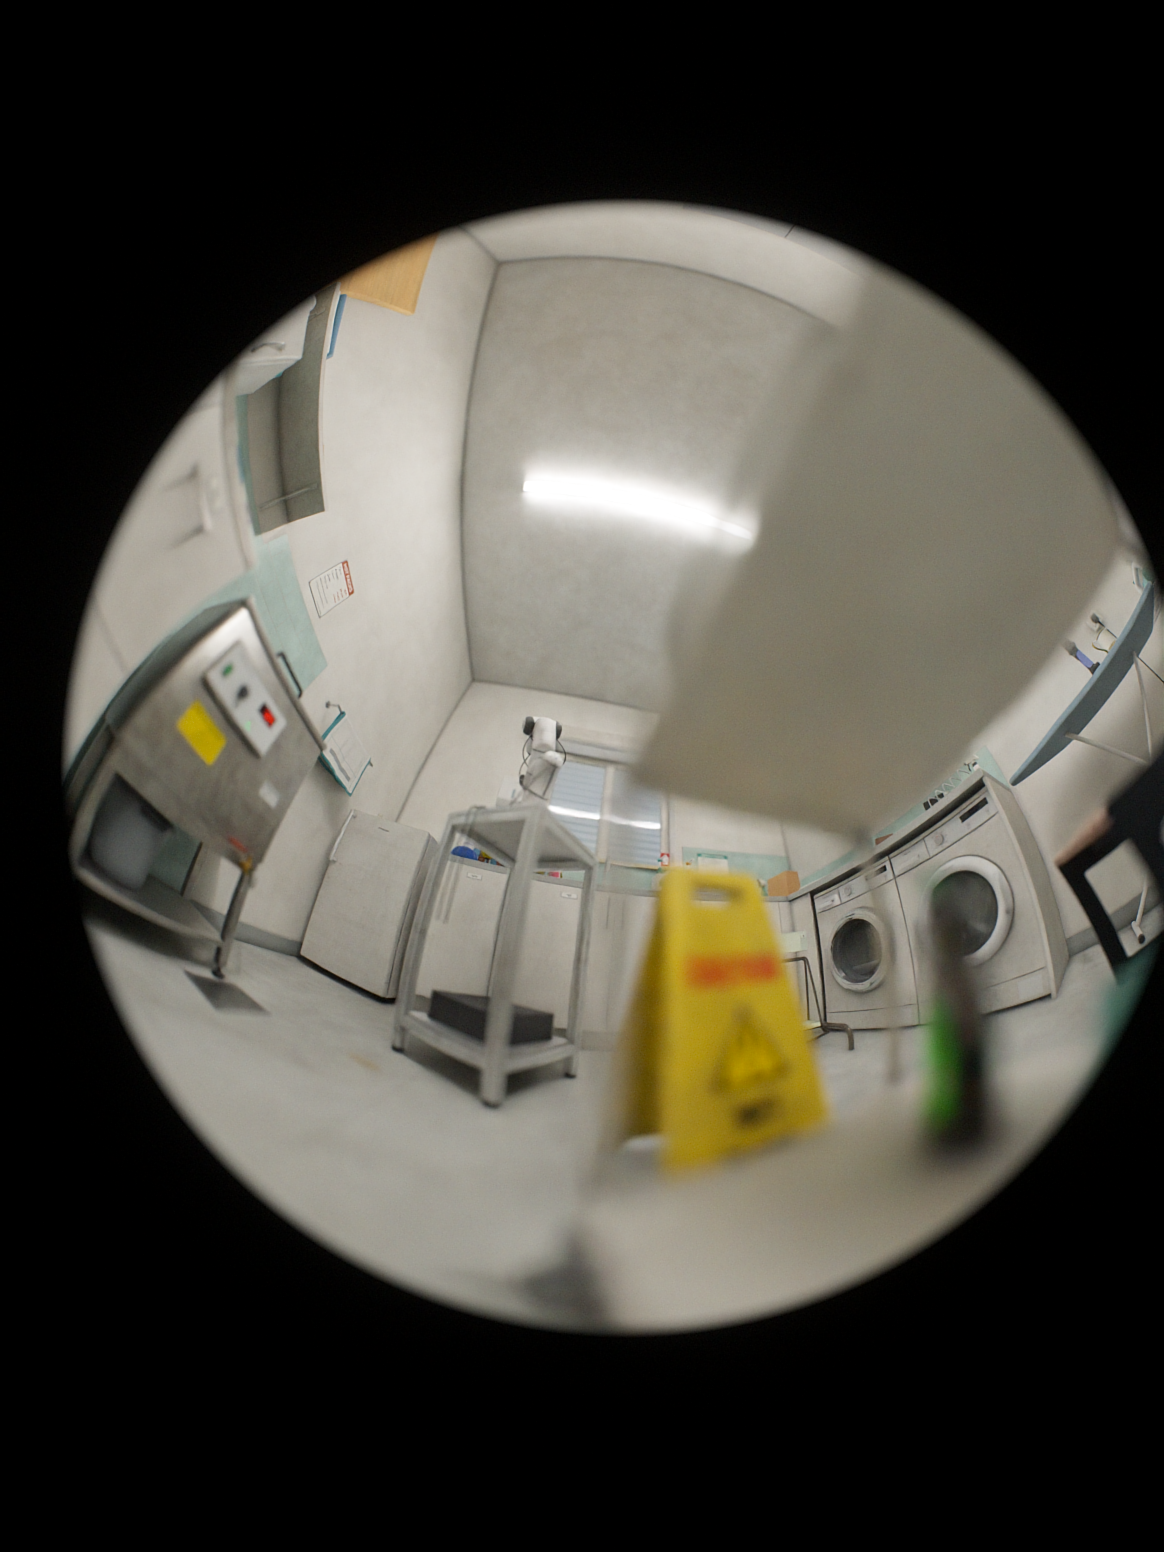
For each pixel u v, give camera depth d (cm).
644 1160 26.6
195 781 24.5
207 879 40.0
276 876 82.3
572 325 60.9
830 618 16.9
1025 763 55.0
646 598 248.1
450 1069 54.2
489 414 115.5
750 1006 34.6
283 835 89.7
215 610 25.4
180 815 19.9
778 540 13.6
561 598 250.9
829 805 34.9
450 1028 61.2
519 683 329.8
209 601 29.4
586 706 335.9
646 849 269.9
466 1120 31.0
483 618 265.0
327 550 79.2
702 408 115.4
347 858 125.1
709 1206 6.4
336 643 110.8
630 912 25.5
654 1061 39.8
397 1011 59.5
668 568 224.4
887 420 5.5
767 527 13.2
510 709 310.2
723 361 80.8
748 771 30.6
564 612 262.1
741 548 14.5
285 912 84.8
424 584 176.3
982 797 66.6
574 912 148.5
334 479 59.0
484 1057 48.5
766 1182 7.9
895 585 13.6
